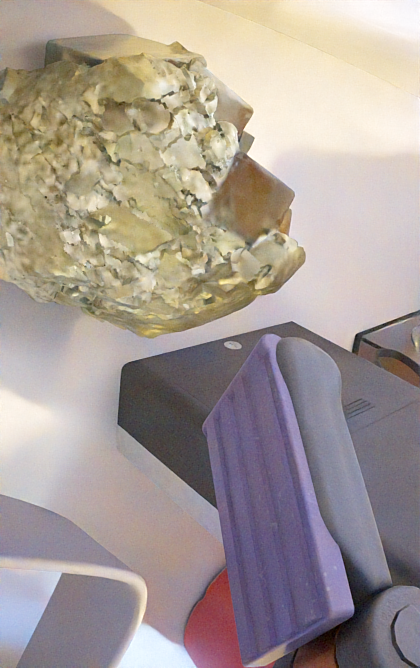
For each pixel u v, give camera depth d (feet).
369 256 0.768
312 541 0.239
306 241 0.673
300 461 0.263
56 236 0.355
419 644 0.215
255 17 0.474
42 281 0.388
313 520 0.244
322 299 0.736
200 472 0.506
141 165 0.337
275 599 0.250
